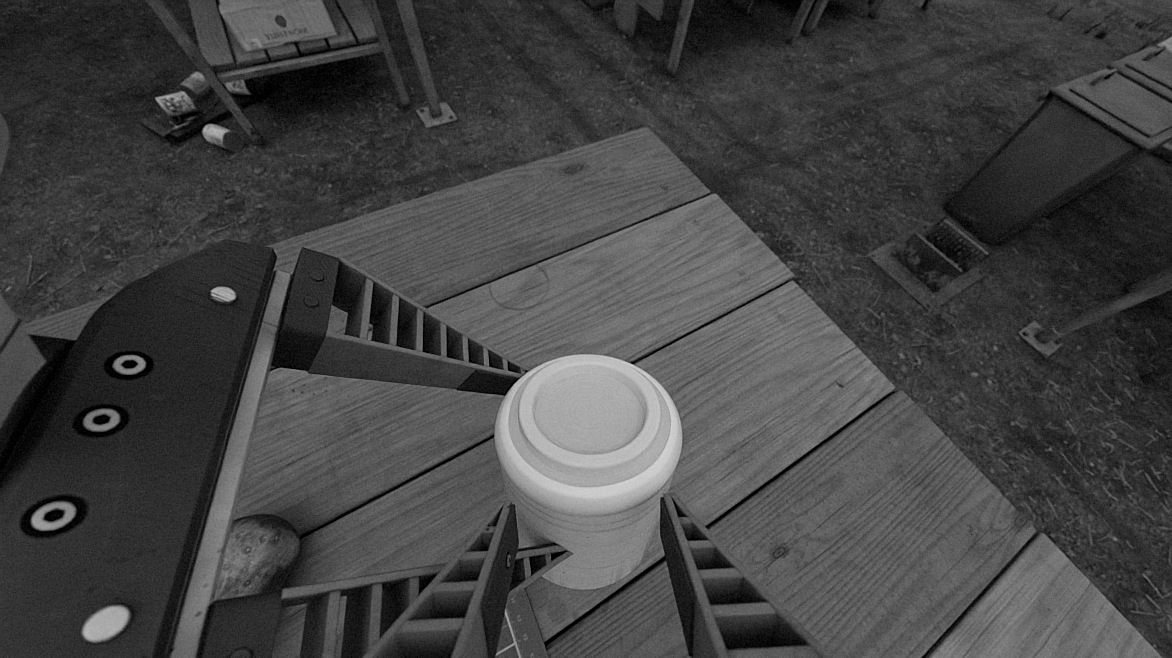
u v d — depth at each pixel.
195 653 0.085
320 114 1.751
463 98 1.884
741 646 0.086
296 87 1.834
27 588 0.067
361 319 0.144
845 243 1.614
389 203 1.532
